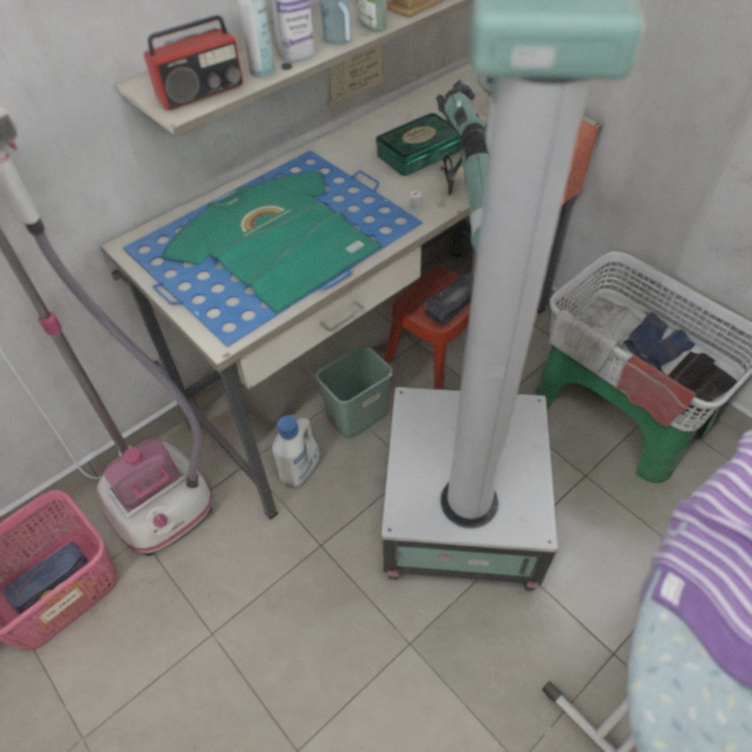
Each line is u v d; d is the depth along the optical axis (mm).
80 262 1748
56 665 1875
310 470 2217
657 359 2096
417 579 2007
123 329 1975
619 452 2268
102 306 1876
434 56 2195
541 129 895
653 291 2185
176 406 2319
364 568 2032
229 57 1443
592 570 2013
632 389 1962
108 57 1496
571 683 1816
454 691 1810
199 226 1766
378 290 1759
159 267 1676
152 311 1912
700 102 1799
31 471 2053
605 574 2004
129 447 2056
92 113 1544
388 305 2728
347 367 2291
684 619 1051
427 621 1929
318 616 1945
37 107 1455
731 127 1773
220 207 1814
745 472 1208
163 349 2029
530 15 795
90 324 1884
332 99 2001
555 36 801
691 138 1873
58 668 1870
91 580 1881
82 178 1619
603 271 2239
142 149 1681
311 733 1754
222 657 1879
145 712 1794
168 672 1857
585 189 2251
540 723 1757
